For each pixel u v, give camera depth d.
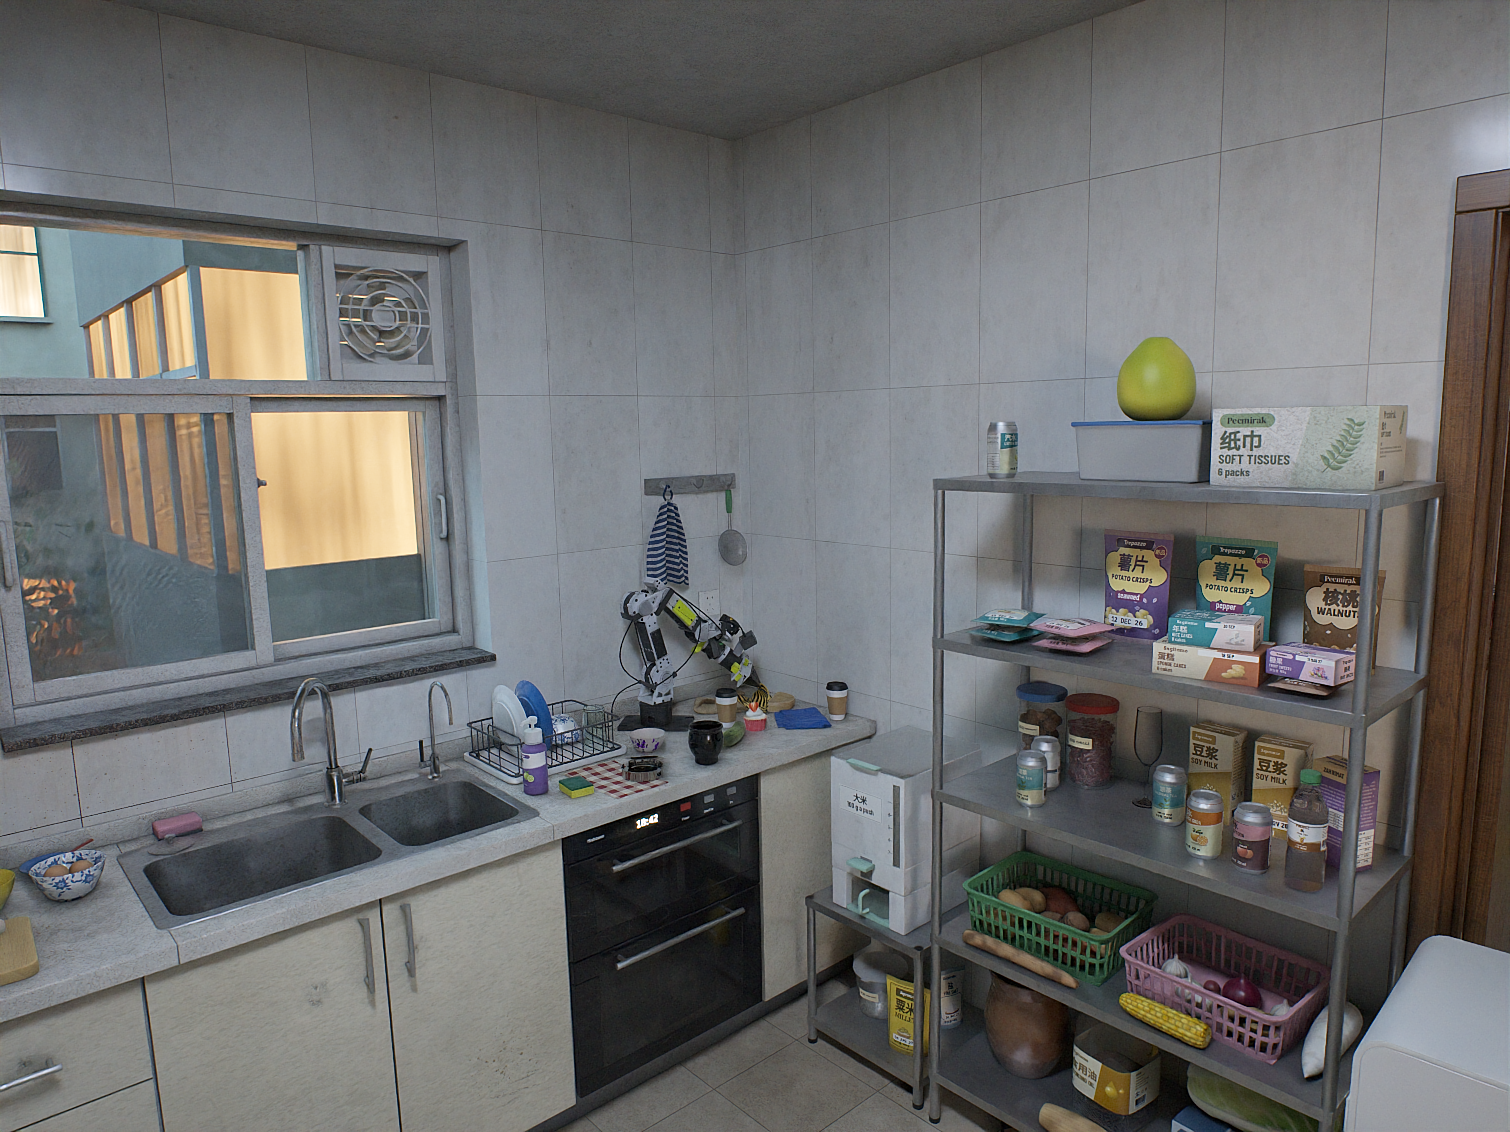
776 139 2.966
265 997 1.833
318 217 2.306
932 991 2.354
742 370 3.196
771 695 3.216
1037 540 2.453
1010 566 2.520
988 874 2.393
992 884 2.675
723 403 3.187
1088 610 2.370
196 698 2.287
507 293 2.647
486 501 2.663
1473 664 1.841
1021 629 2.168
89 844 2.096
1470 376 1.738
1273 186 1.956
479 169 2.560
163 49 2.063
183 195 2.115
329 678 2.454
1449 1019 1.337
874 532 2.851
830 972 3.040
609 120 2.806
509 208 2.627
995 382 2.492
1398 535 1.863
